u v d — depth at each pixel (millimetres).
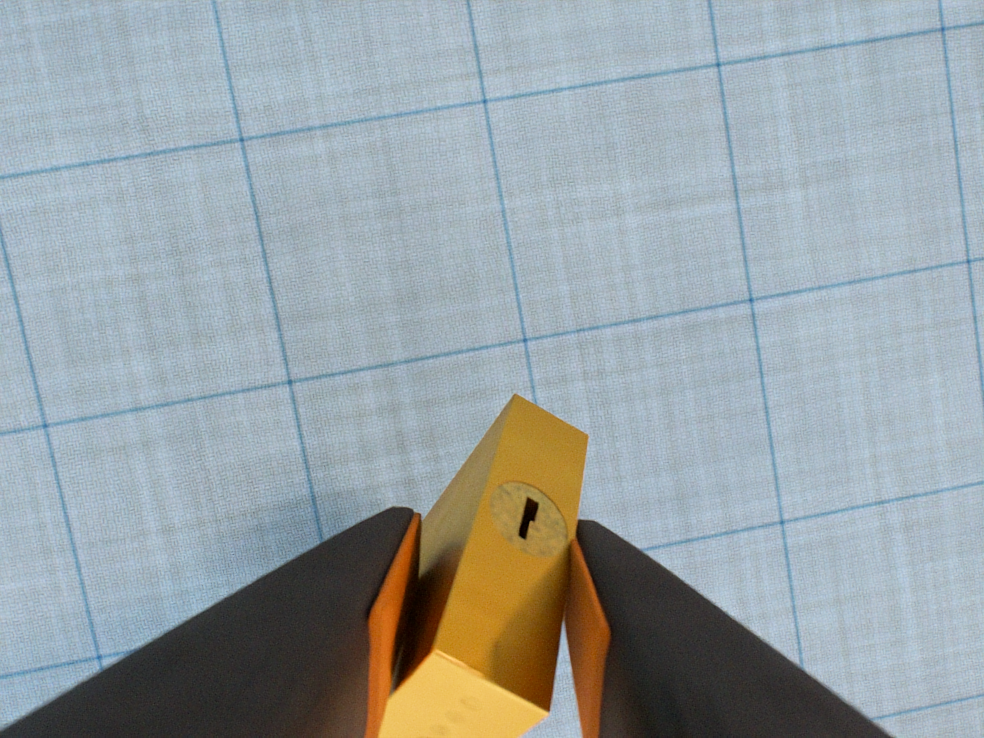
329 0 135
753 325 146
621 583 74
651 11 140
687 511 148
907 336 149
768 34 142
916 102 145
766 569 151
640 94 141
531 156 140
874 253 147
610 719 61
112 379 138
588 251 143
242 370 139
